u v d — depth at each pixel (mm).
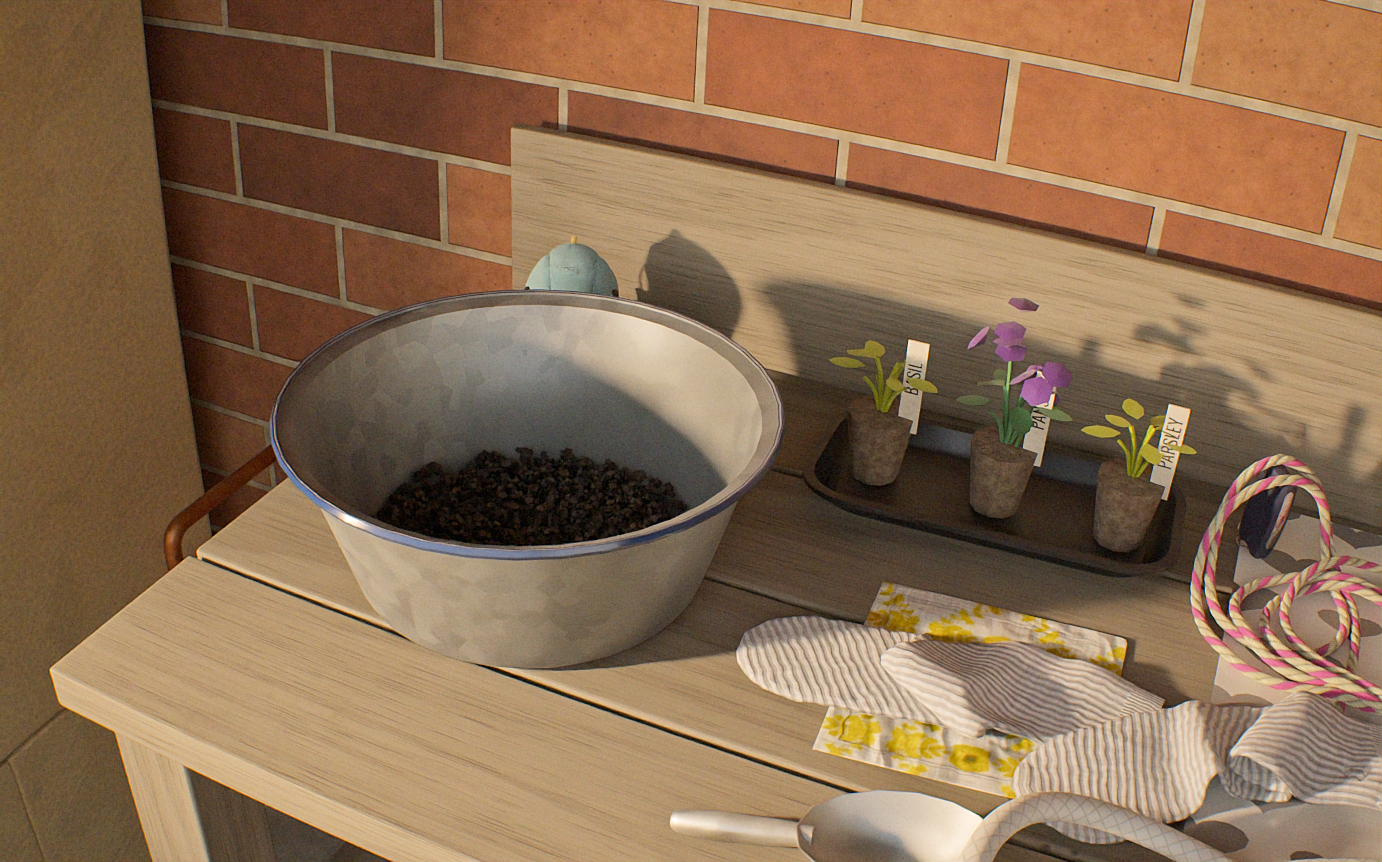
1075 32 935
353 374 884
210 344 1439
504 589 734
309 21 1195
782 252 1072
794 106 1049
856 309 1068
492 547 706
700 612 853
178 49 1273
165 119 1321
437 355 931
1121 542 915
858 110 1030
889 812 692
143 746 800
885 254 1037
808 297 1081
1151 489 895
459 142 1190
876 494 971
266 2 1205
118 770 1410
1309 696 762
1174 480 1007
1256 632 853
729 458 877
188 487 1422
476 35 1133
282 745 733
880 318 1063
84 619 1313
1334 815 714
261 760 722
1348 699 781
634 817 705
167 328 1332
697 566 804
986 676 787
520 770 730
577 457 971
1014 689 792
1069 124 968
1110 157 966
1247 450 986
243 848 865
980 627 849
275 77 1240
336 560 878
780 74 1042
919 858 680
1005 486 930
